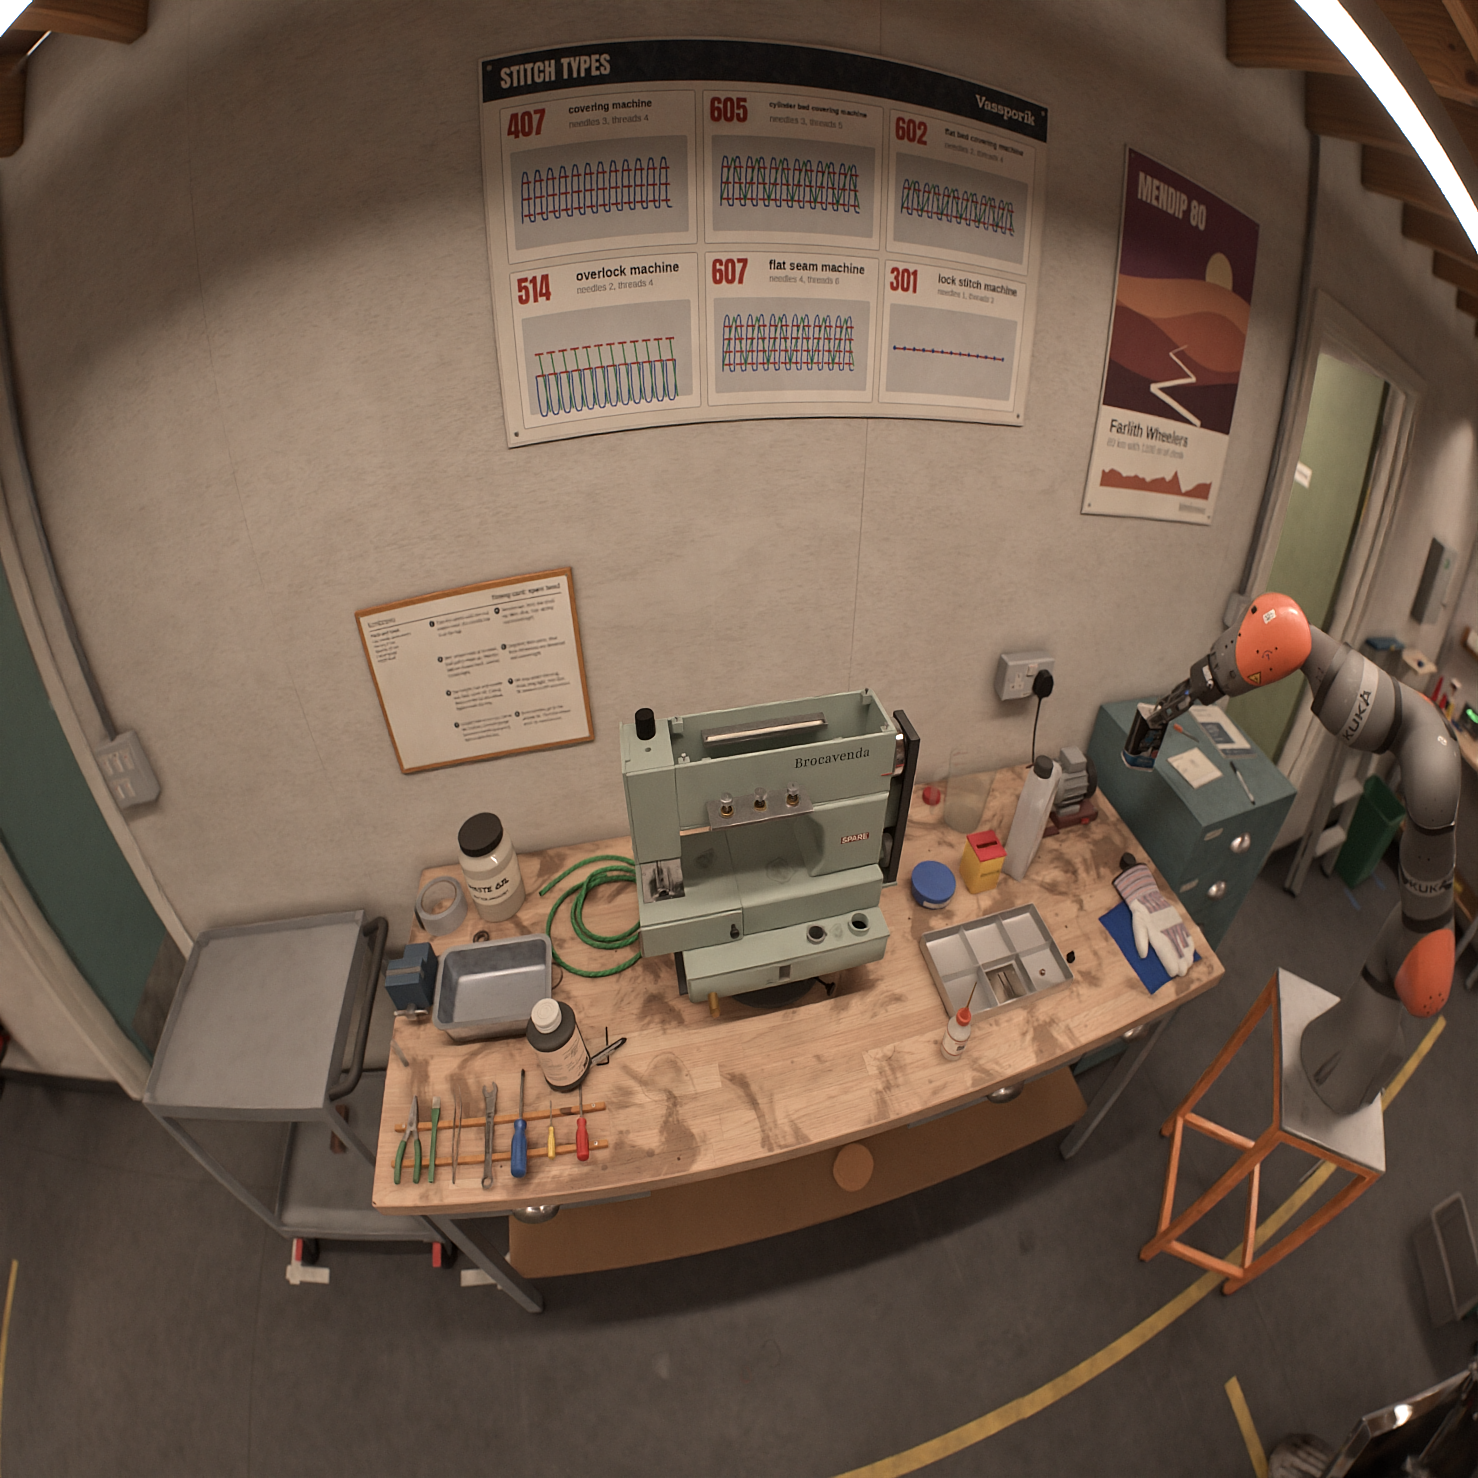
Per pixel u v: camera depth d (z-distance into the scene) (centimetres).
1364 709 70.0
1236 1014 194.1
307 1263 131.9
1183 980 110.4
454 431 89.7
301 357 74.7
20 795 109.9
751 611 120.7
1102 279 95.1
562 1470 110.1
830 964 104.5
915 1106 97.6
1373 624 174.3
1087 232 89.5
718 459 103.5
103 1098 151.3
